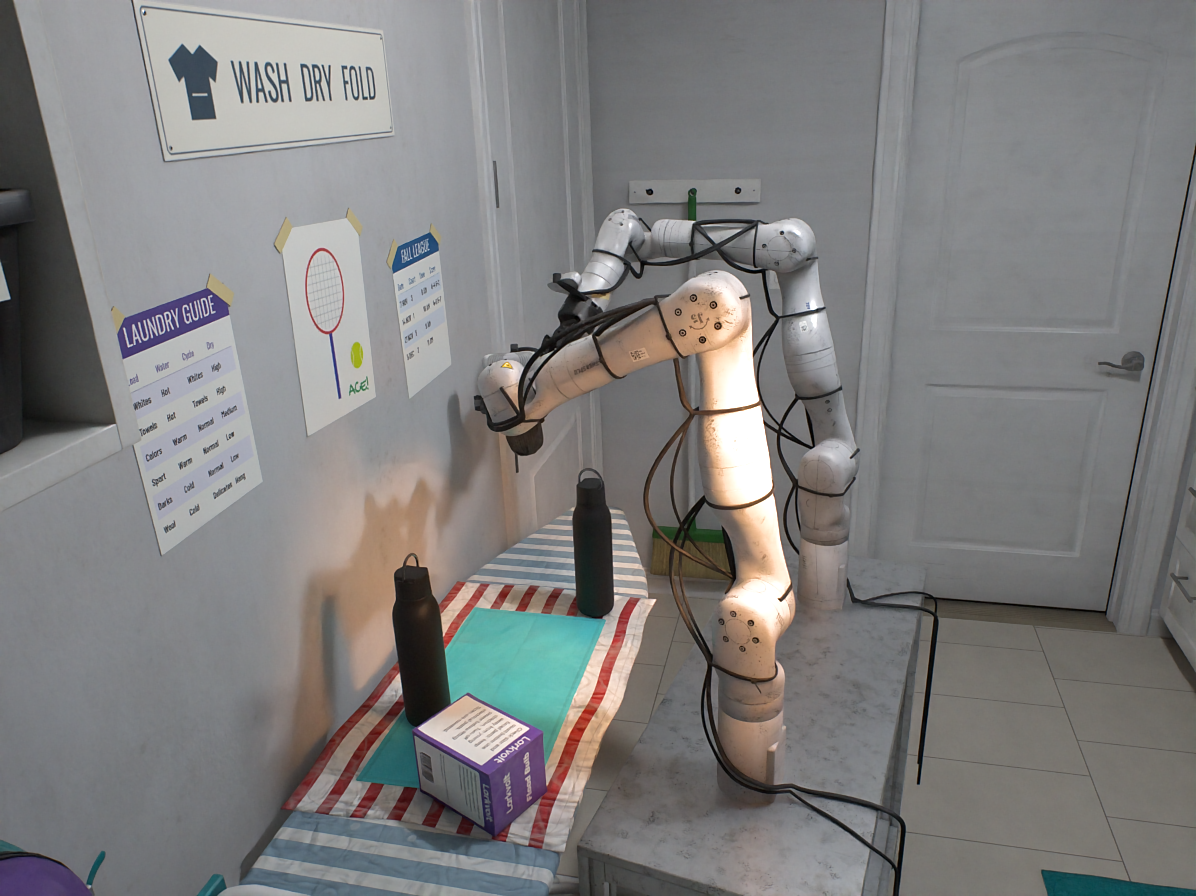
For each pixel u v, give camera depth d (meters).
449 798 1.224
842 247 2.885
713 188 2.892
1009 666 2.971
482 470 2.142
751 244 1.628
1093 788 2.448
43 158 0.541
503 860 1.152
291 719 1.387
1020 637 3.123
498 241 2.132
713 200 2.906
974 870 2.208
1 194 0.508
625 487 3.369
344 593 1.528
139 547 1.052
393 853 1.169
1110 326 2.888
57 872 0.738
